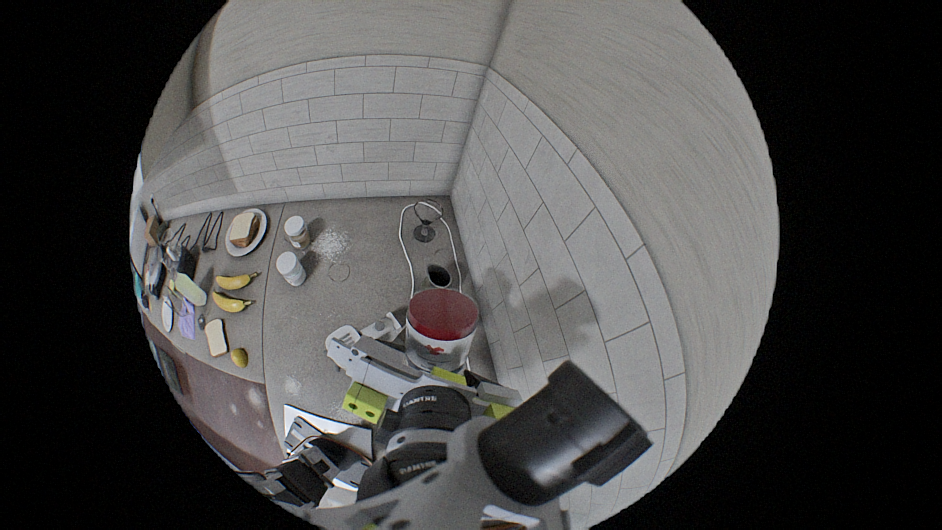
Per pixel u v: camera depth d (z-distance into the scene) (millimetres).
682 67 74
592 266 247
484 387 177
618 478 77
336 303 527
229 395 610
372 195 757
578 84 233
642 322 167
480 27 374
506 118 421
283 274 458
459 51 426
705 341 82
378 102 495
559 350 296
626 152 189
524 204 391
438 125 594
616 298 207
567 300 289
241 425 492
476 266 620
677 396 86
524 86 353
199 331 291
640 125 161
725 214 77
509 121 411
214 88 224
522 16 294
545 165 326
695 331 99
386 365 155
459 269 670
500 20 359
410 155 660
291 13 202
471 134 606
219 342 314
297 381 373
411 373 157
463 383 156
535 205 360
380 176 699
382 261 631
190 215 478
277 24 206
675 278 137
